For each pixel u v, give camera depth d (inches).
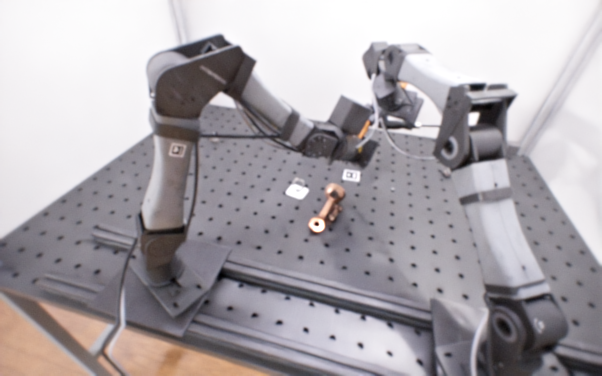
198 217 29.05
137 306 20.16
